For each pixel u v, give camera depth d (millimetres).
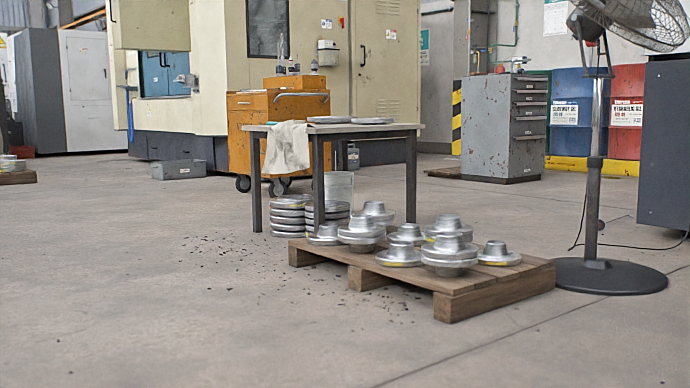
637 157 5626
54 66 8539
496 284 2029
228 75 5614
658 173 2950
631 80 5579
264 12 7163
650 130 2960
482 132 5252
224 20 5532
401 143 7091
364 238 2328
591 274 2308
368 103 6681
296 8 5987
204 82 5636
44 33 8417
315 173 2825
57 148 8676
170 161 6074
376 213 2693
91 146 8959
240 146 4642
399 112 6979
